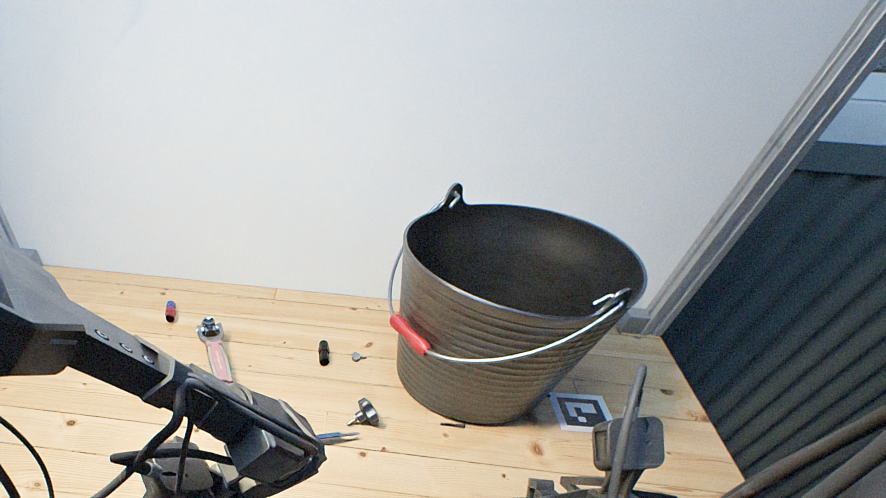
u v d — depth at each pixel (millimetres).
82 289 961
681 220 778
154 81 728
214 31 671
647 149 709
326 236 881
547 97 677
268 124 752
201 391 264
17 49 720
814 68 616
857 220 925
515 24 623
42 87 755
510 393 665
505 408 697
